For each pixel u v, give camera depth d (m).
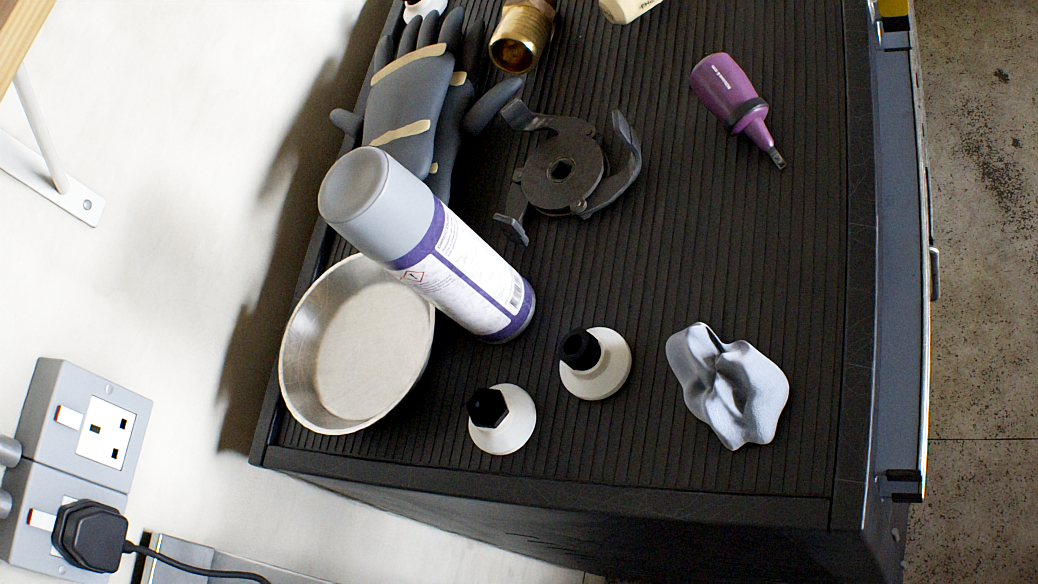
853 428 0.425
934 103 1.414
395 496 0.643
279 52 0.727
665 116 0.587
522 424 0.520
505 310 0.539
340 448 0.593
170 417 0.612
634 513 0.464
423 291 0.499
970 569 1.064
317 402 0.610
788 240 0.501
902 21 0.611
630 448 0.491
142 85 0.590
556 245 0.583
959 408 1.177
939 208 1.329
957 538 1.095
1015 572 1.027
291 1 0.738
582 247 0.571
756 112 0.519
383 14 0.864
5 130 0.482
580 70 0.646
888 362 0.504
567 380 0.519
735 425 0.449
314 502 0.756
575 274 0.564
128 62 0.576
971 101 1.378
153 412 0.597
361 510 0.816
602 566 0.981
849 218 0.479
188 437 0.627
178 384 0.622
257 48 0.702
